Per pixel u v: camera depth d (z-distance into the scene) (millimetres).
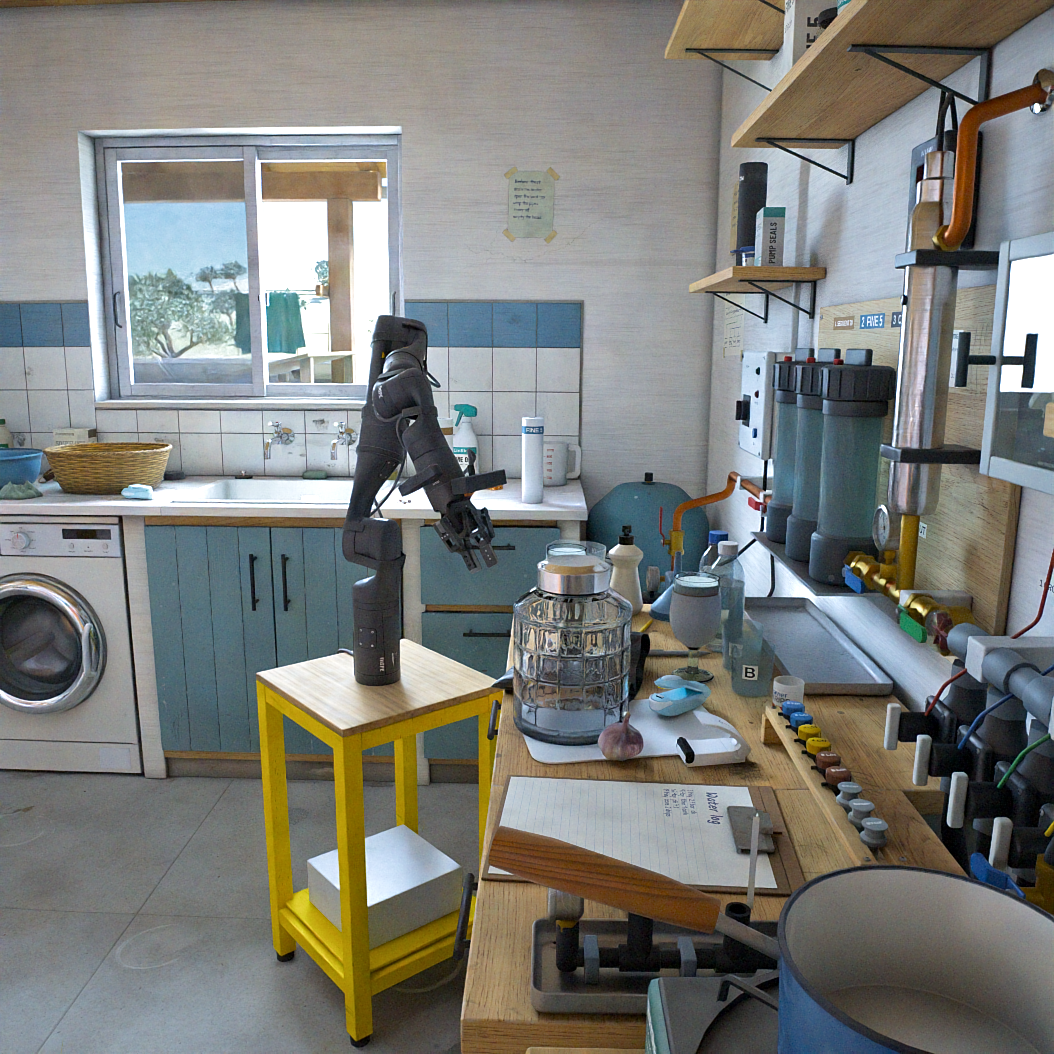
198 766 2840
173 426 3184
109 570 2704
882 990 527
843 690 1377
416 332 1835
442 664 1939
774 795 1065
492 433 3169
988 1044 483
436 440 1564
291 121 2985
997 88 1107
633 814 1019
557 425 3156
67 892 2228
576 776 1119
